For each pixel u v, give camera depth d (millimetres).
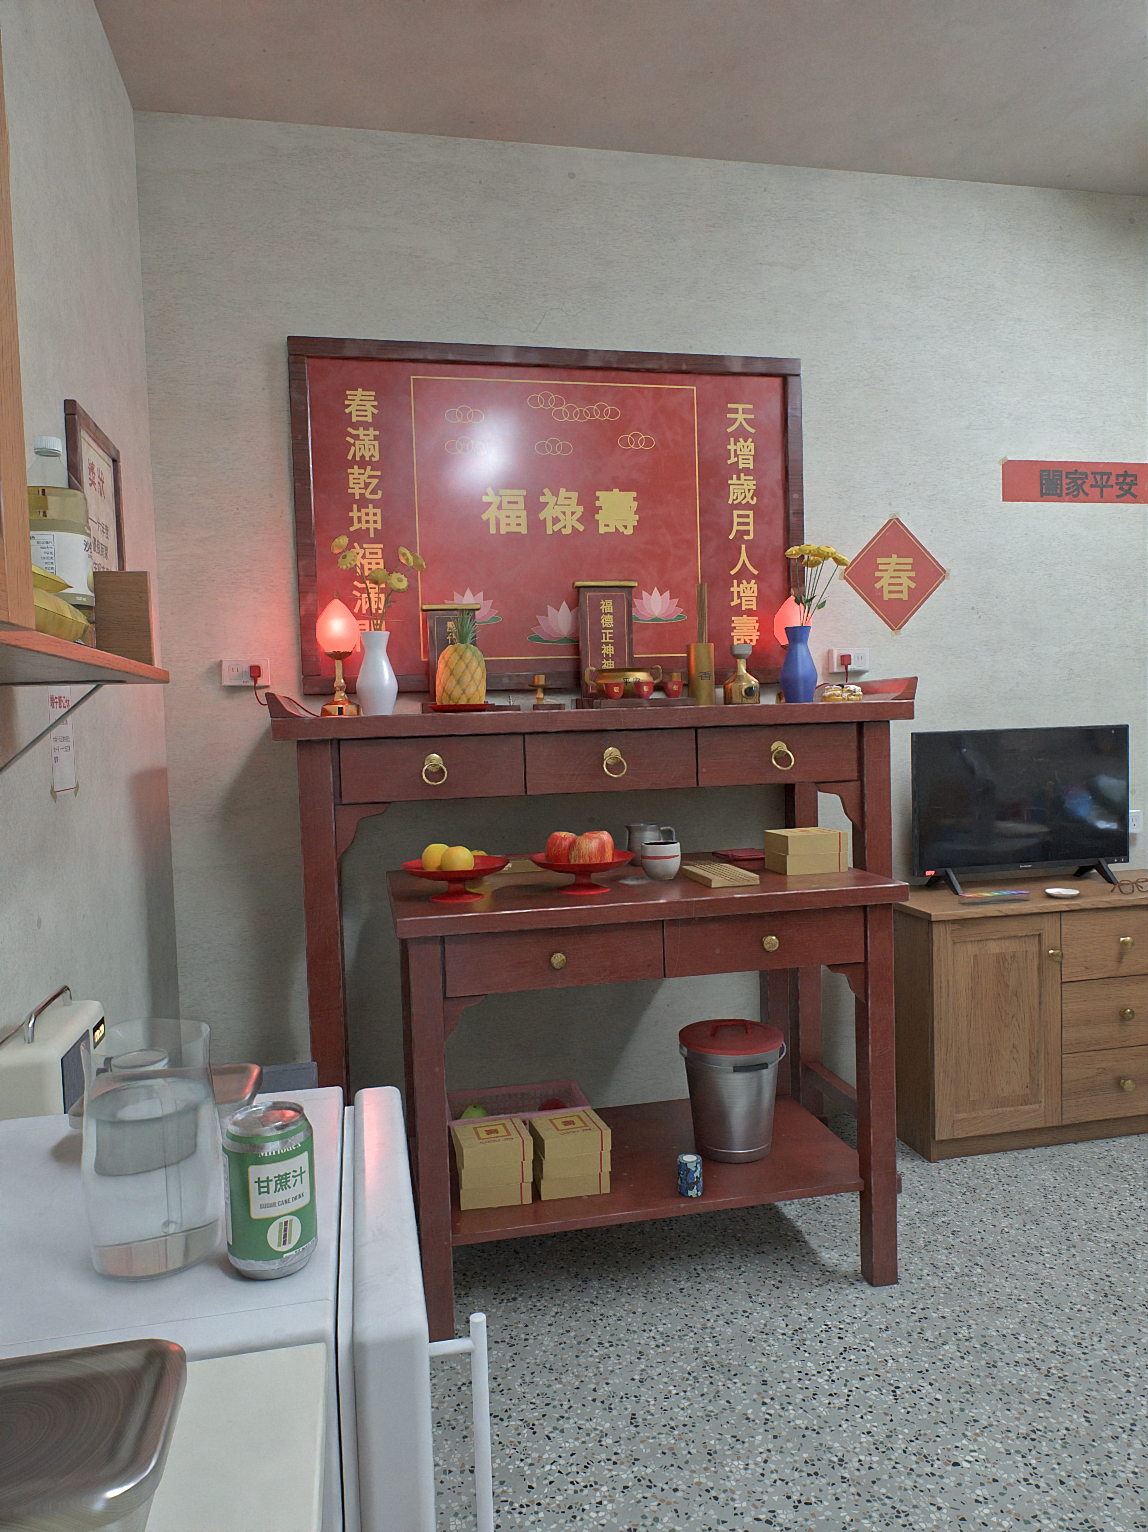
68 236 1935
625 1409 1834
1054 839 3090
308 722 2239
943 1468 1668
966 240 3111
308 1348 631
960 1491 1618
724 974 3057
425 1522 706
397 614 2796
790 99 2662
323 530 2746
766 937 2083
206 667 2714
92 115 2170
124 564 2195
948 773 3006
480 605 2743
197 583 2700
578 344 2880
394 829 2836
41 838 1618
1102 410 3234
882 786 2562
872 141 2870
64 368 1868
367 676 2408
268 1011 2788
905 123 2787
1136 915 2864
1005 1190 2620
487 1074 2921
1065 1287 2175
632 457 2911
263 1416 570
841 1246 2371
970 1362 1936
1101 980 2850
